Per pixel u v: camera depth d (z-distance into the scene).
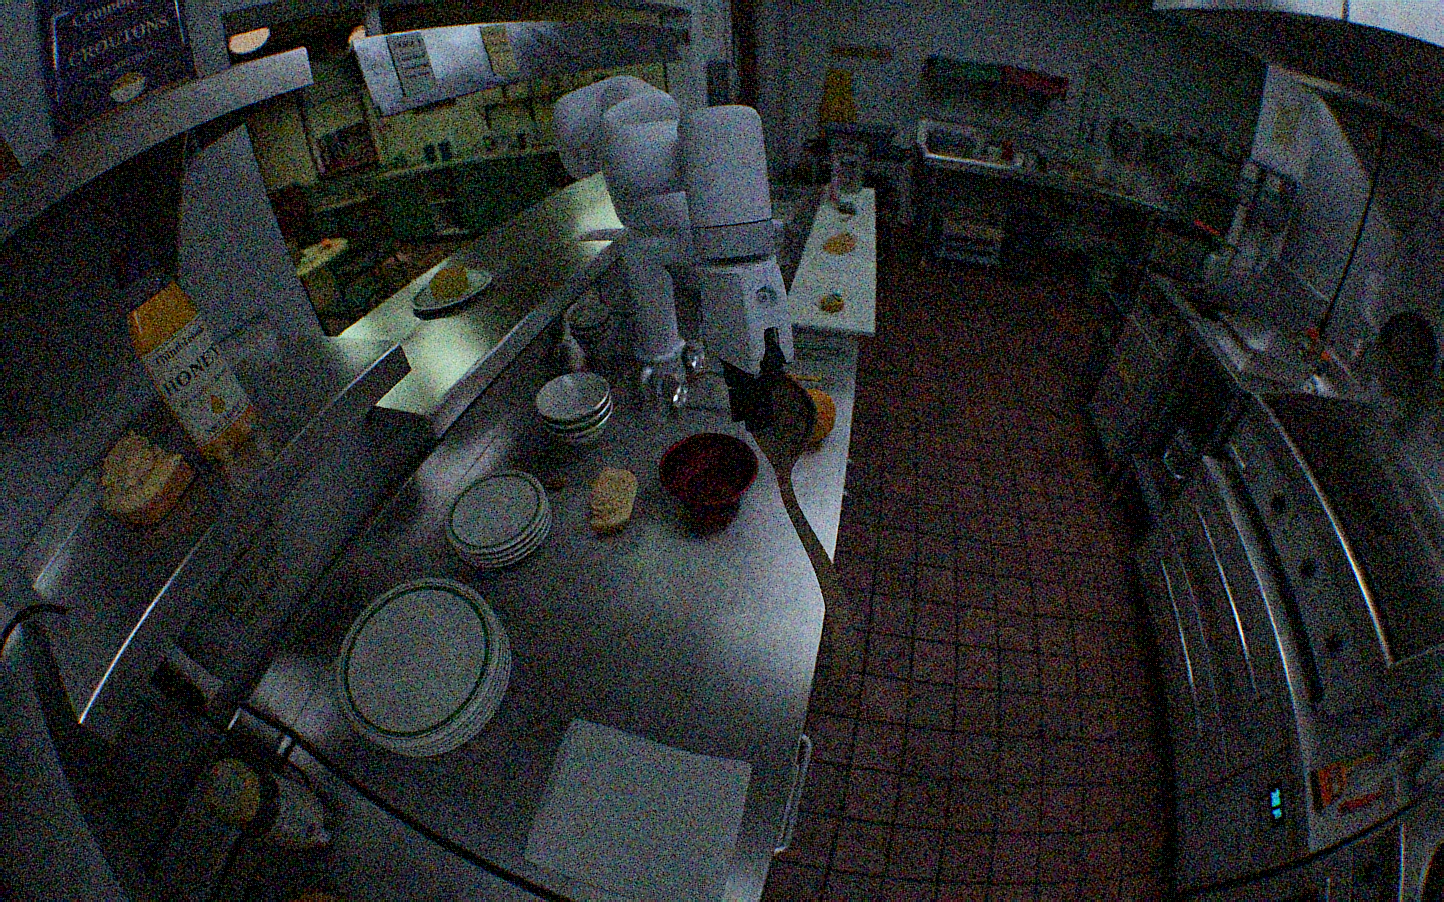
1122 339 1.768
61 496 0.238
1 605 0.144
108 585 0.213
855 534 1.841
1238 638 0.783
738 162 0.381
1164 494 1.480
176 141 0.210
